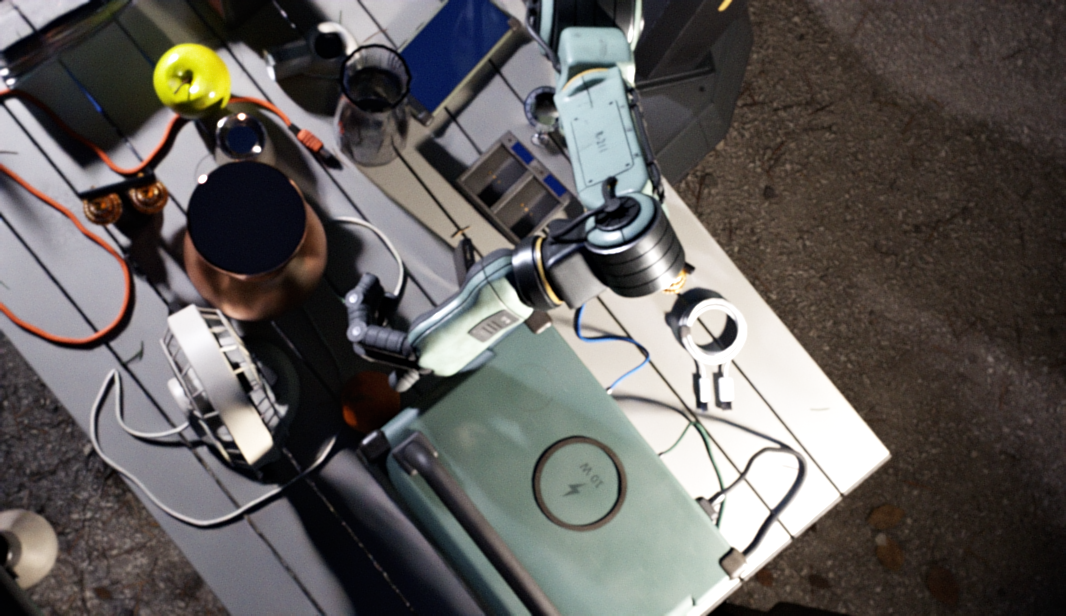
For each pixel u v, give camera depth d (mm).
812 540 2373
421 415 1390
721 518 1625
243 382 1430
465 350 1314
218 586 1556
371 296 1341
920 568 2388
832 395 1662
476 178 1630
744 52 2241
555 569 1386
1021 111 2505
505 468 1392
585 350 1635
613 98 1386
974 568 2399
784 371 1659
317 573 1570
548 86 1655
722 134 2235
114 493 2254
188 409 1406
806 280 2427
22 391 2257
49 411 2256
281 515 1574
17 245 1577
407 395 1605
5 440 2245
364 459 1542
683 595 1397
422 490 1381
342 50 1622
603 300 1645
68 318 1573
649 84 2155
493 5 1660
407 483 1381
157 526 2255
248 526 1568
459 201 1639
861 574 2376
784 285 2422
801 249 2433
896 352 2430
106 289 1582
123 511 2252
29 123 1594
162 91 1545
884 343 2426
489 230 1639
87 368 1569
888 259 2448
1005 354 2451
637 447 1410
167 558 2251
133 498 2256
